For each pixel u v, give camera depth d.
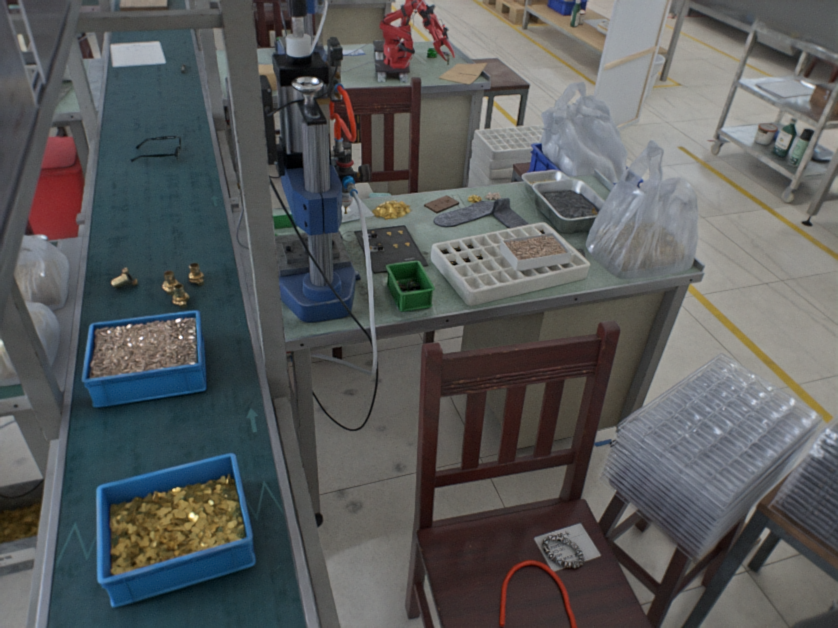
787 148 3.782
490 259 1.708
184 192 1.984
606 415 2.171
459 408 2.376
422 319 1.570
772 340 2.776
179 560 0.973
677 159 4.143
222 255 1.735
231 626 0.981
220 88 2.407
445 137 3.044
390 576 1.857
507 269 1.678
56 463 1.191
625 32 3.913
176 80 2.699
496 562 1.414
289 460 1.305
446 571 1.392
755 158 4.218
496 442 2.260
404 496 2.069
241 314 1.549
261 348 1.472
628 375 2.071
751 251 3.326
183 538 1.050
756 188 3.884
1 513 1.907
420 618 1.767
